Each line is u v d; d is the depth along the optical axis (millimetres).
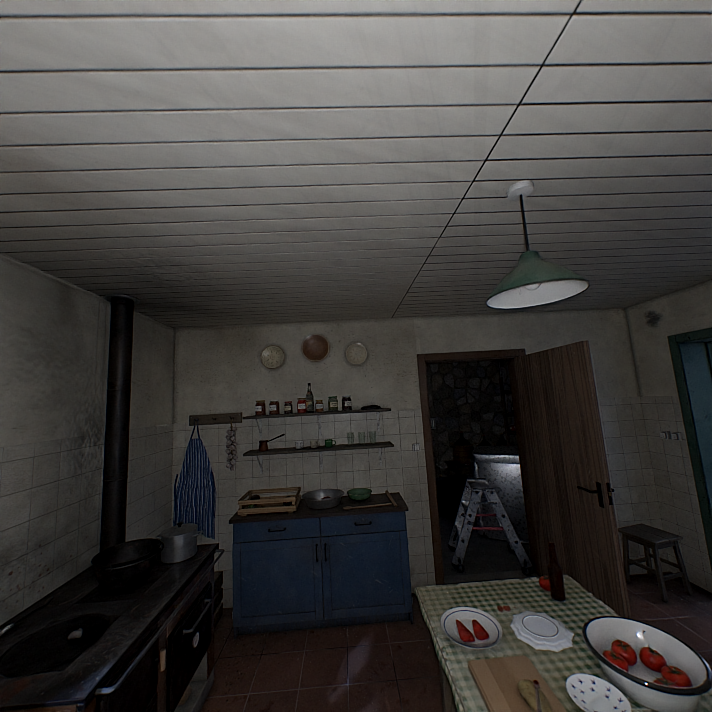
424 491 2947
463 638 1248
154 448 2639
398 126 920
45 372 1701
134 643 1275
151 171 1040
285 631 2438
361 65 746
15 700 1037
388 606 2436
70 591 1660
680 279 2451
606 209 1418
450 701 1456
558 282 1213
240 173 1071
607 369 3164
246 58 717
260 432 2946
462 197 1271
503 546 3578
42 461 1659
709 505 2585
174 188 1126
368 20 658
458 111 882
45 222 1282
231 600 2768
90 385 2001
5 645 1291
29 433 1598
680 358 2749
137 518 2382
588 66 780
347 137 948
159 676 1465
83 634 1327
